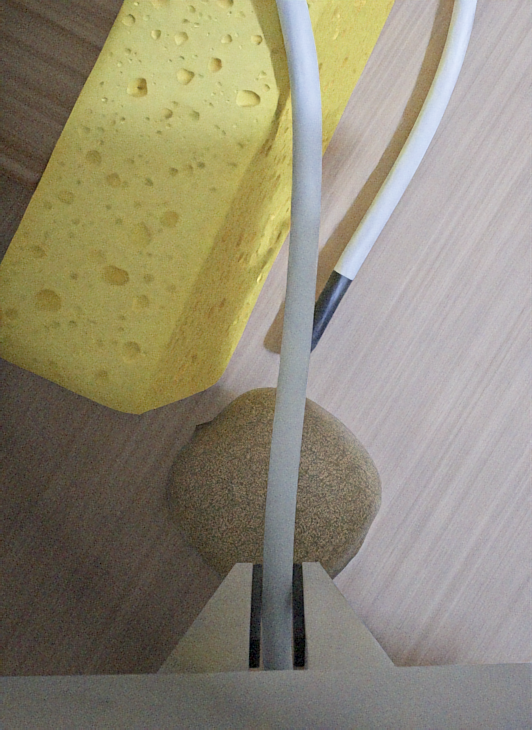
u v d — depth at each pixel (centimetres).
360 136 32.1
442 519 31.7
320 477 28.2
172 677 16.0
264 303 31.9
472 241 32.1
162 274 24.0
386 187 31.4
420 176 32.1
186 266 24.1
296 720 15.2
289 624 24.4
